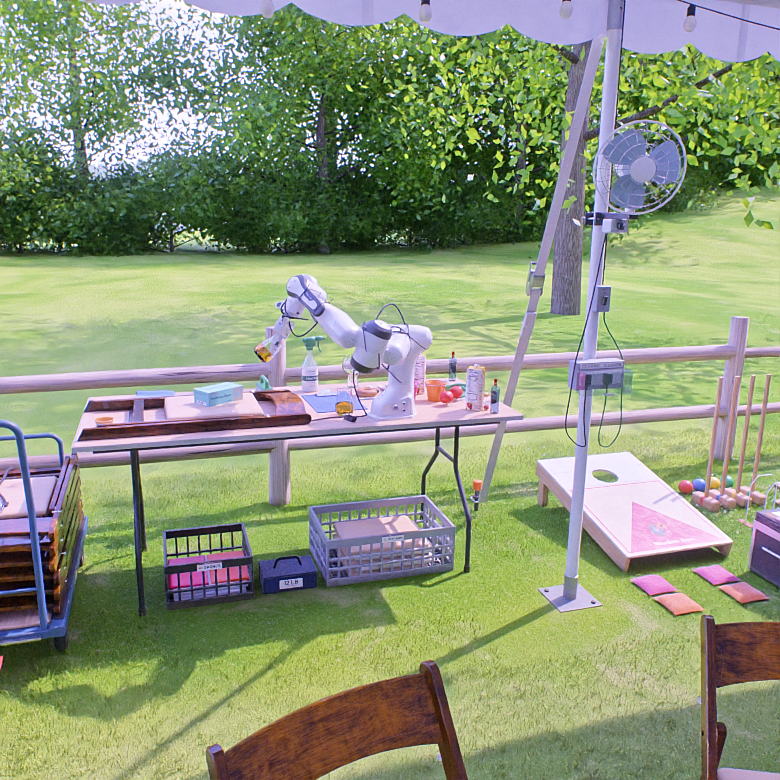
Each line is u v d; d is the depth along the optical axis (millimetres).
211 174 25996
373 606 3095
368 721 1324
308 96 24561
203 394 3049
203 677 2602
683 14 2762
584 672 2666
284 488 4123
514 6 2568
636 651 2799
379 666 2685
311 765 1252
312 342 3528
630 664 2706
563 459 4193
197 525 3847
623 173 2572
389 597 3169
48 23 25631
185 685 2557
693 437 5525
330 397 3451
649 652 2793
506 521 3927
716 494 4239
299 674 2631
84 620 2948
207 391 3048
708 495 4188
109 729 2331
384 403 3109
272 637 2857
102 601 3094
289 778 1224
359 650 2782
